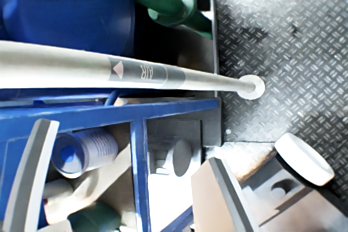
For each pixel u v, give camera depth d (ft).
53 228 0.944
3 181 0.833
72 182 1.958
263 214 2.321
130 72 0.846
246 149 2.971
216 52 2.917
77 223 1.577
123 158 1.743
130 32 3.709
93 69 0.701
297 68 2.670
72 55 0.638
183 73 1.204
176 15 2.522
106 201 1.845
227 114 3.020
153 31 5.439
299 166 2.144
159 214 3.491
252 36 2.817
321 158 2.511
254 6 2.761
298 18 2.591
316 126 2.649
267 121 2.854
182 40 5.219
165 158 2.590
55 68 0.585
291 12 2.610
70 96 2.825
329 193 2.396
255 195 2.339
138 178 1.637
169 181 3.380
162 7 2.295
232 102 2.985
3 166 0.839
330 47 2.497
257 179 2.314
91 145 1.554
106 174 1.814
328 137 2.605
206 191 0.394
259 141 2.927
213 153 3.124
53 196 1.781
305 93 2.665
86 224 1.583
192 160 3.053
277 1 2.651
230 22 2.892
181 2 2.455
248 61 2.868
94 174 1.857
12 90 2.139
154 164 2.606
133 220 1.772
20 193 0.224
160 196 3.454
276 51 2.737
